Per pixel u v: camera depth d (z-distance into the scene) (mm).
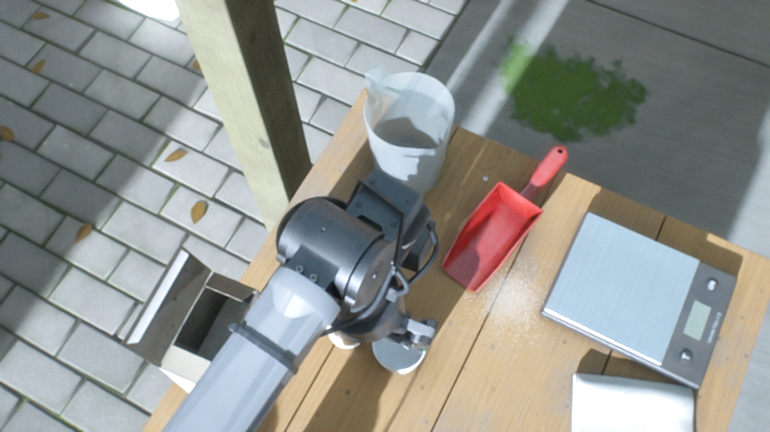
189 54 2248
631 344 940
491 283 1005
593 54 2207
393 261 595
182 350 789
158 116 2152
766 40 2213
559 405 931
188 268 811
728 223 1954
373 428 925
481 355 962
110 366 1829
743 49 2201
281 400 943
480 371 952
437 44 2240
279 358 495
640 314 957
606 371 948
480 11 2290
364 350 969
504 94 2152
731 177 2013
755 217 1959
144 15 2327
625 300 966
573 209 1050
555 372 949
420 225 620
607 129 2091
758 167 2025
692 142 2065
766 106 2110
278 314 509
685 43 2216
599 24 2256
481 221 1030
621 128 2091
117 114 2159
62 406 1791
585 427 913
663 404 914
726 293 973
